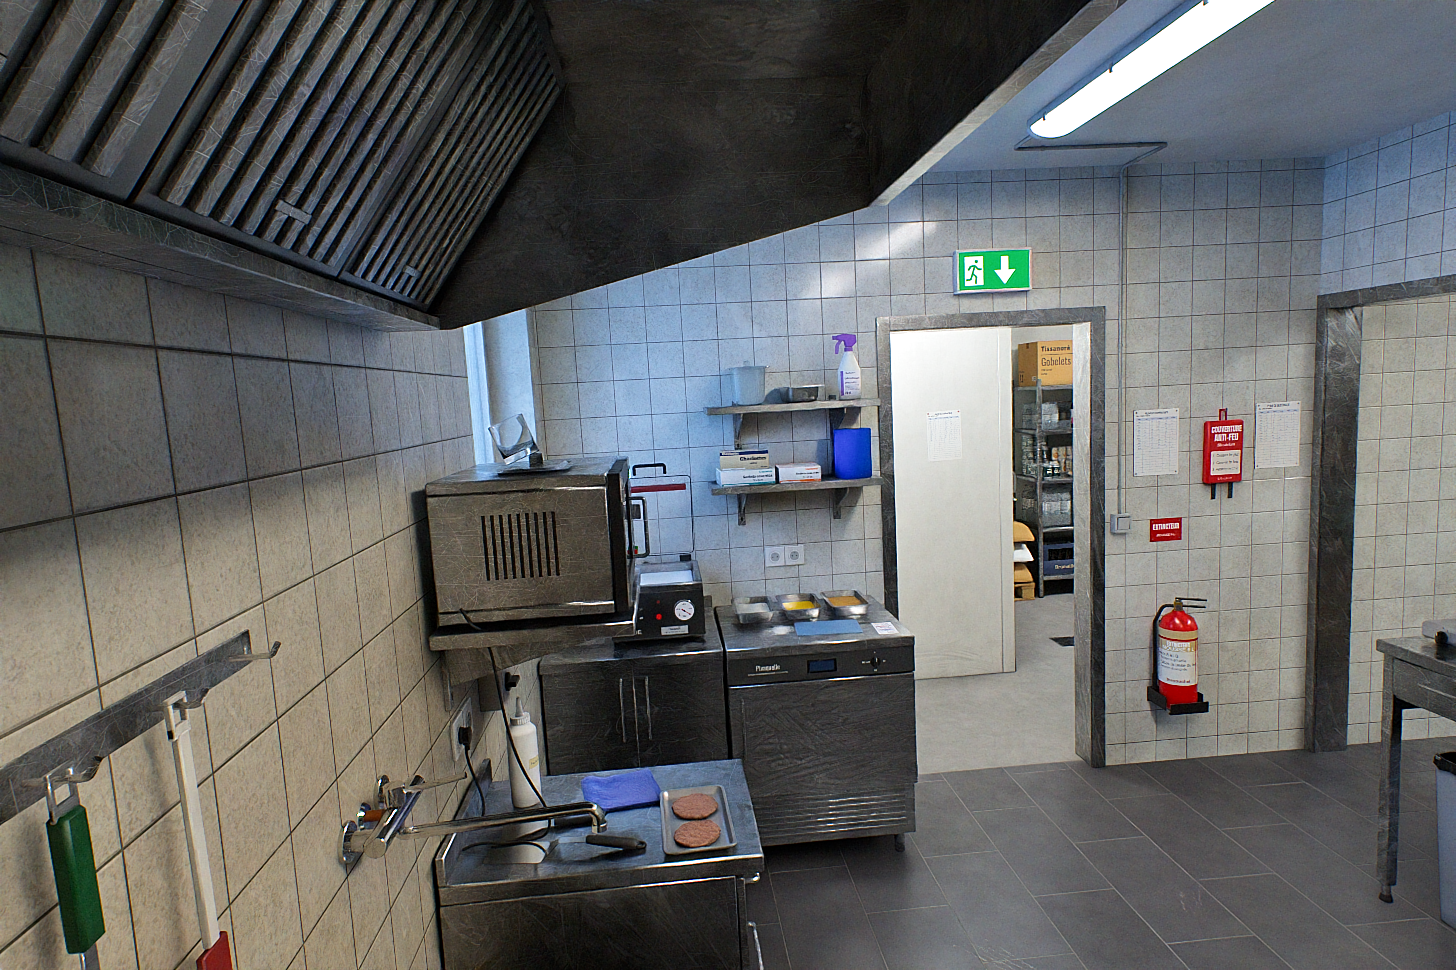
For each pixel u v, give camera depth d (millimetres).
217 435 949
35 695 661
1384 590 3940
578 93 1526
